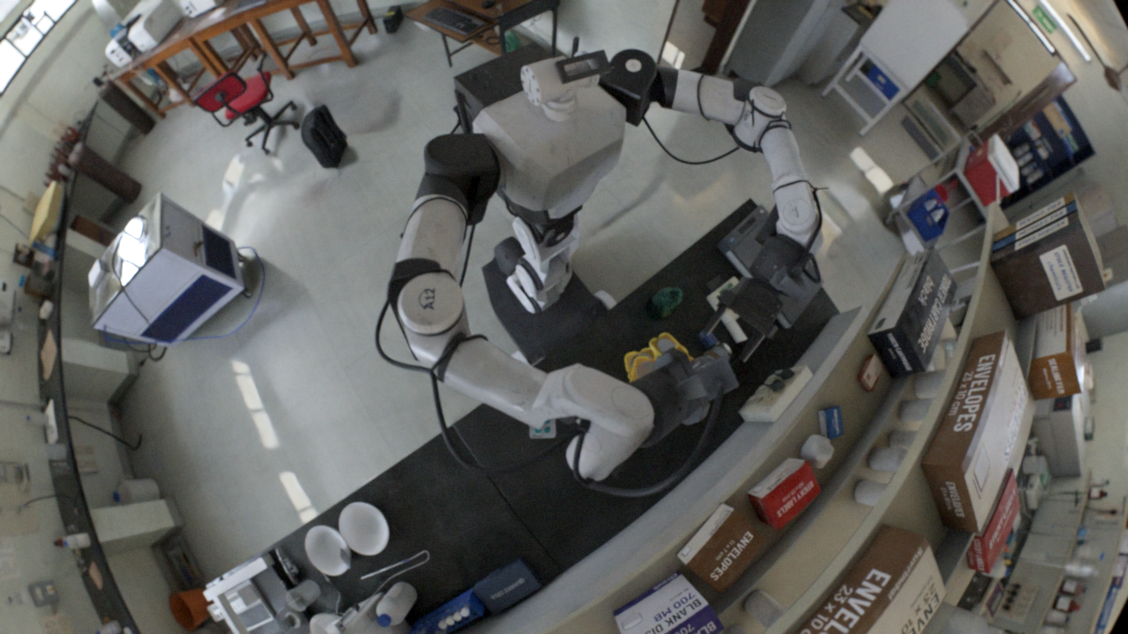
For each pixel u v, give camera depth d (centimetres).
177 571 145.2
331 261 203.4
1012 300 27.7
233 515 161.1
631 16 161.5
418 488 91.4
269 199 218.5
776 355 99.1
